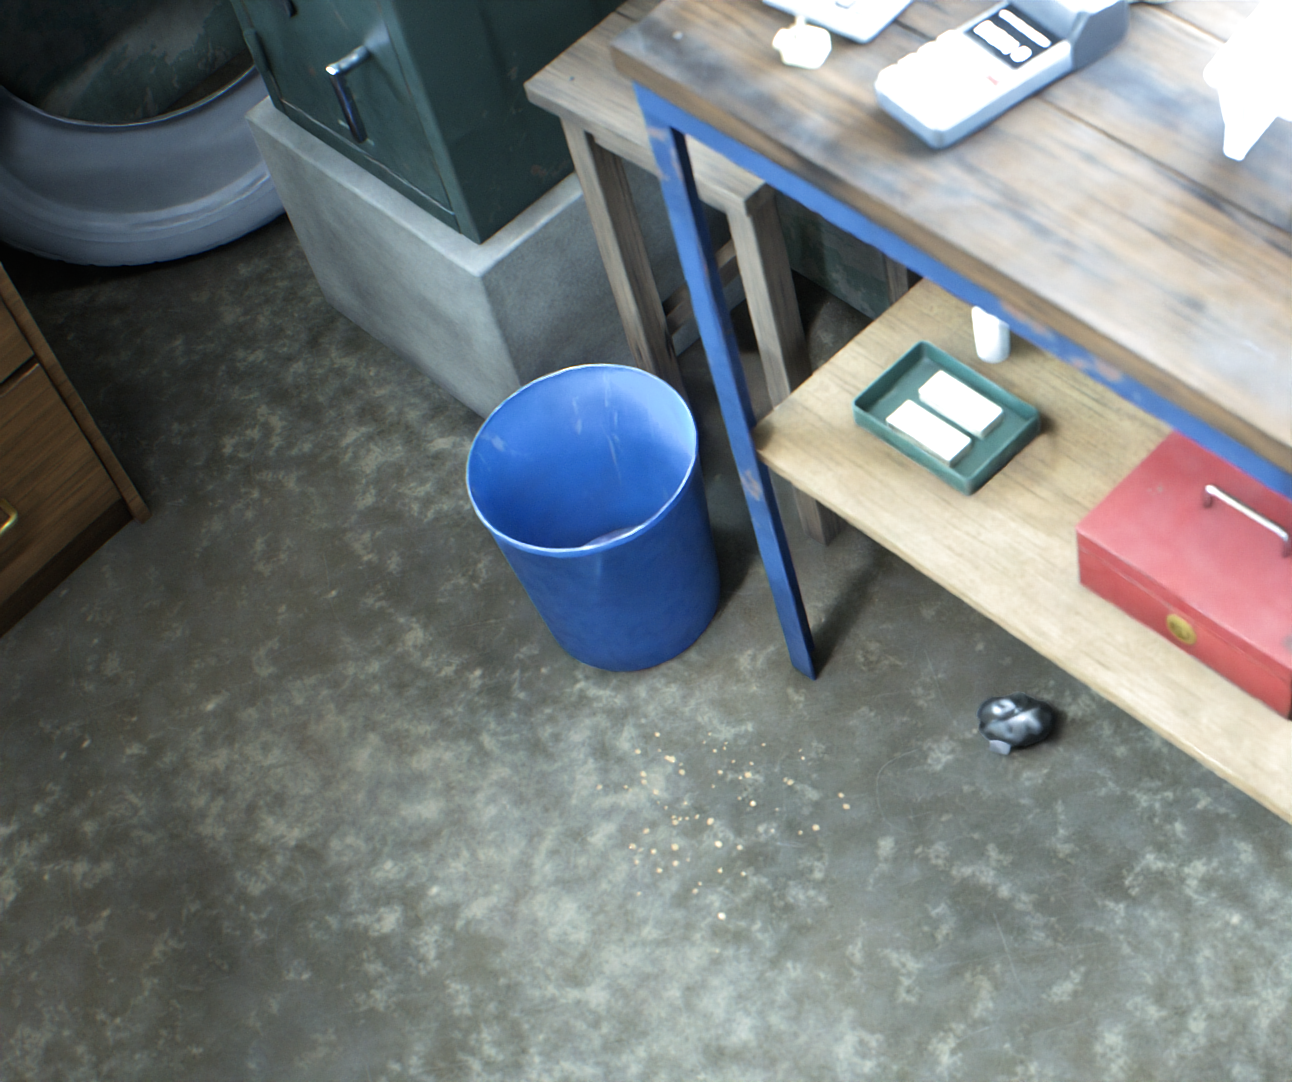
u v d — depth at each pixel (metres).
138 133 2.874
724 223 2.662
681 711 2.465
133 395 2.728
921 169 1.595
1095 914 2.331
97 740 2.448
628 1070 2.236
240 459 2.667
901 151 1.605
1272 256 1.546
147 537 2.604
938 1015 2.270
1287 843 2.375
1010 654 2.503
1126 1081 2.231
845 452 2.131
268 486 2.643
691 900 2.340
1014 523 2.084
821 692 2.478
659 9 1.698
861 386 2.175
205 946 2.307
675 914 2.331
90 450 2.449
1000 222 1.565
